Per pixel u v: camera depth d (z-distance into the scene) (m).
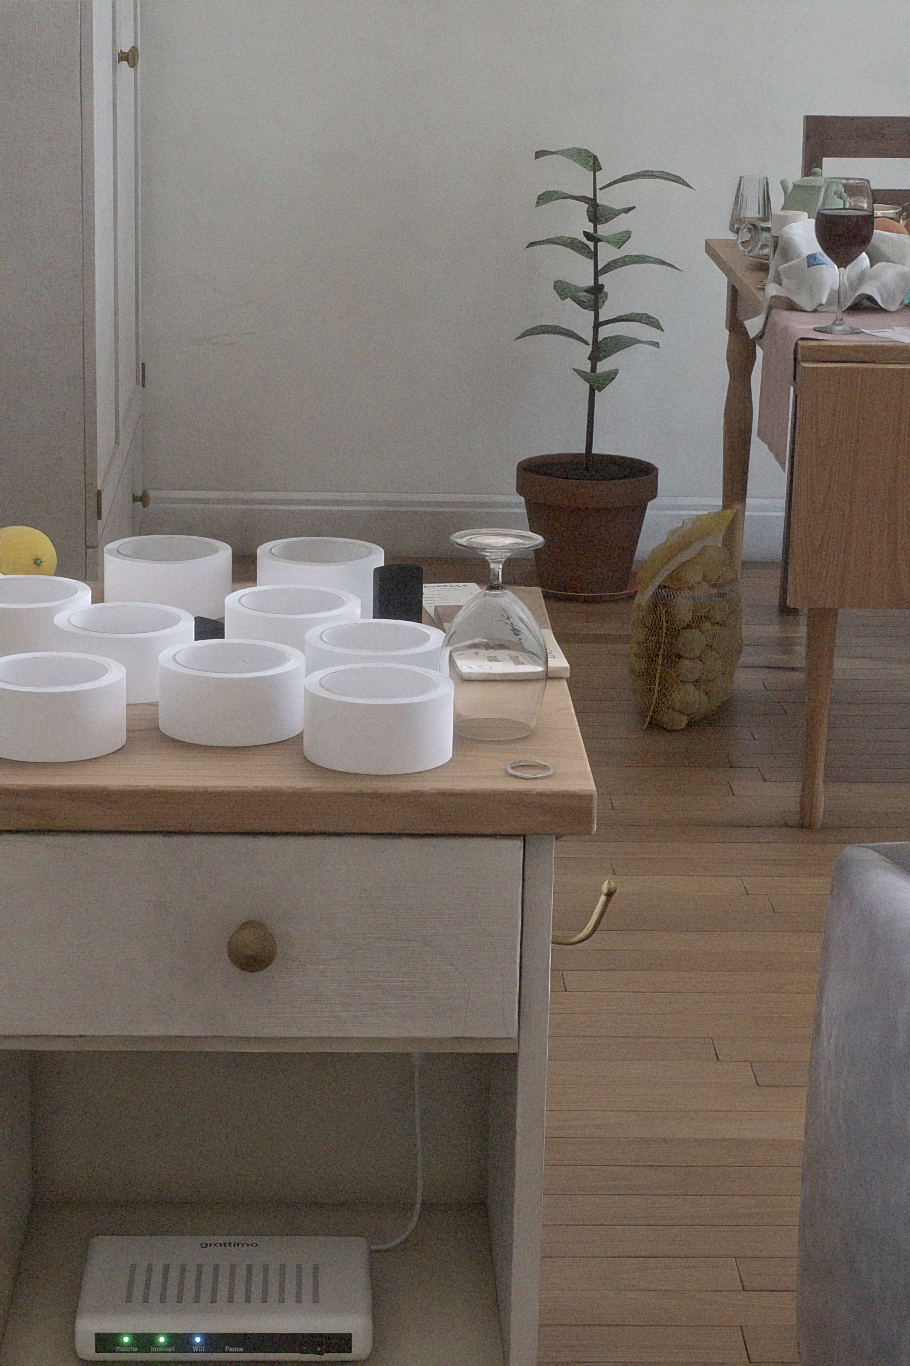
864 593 4.424
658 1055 3.740
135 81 5.846
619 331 6.160
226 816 1.970
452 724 2.034
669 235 6.111
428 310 6.133
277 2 5.956
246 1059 2.364
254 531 6.227
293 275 6.103
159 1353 2.128
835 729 5.119
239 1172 2.390
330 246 6.090
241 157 6.035
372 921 2.001
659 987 3.959
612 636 5.676
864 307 4.689
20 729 2.002
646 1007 3.892
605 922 4.190
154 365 6.141
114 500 5.308
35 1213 2.368
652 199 6.090
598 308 5.868
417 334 6.145
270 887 1.992
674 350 6.175
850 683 5.398
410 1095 2.378
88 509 4.914
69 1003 2.009
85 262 4.806
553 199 5.773
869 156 5.669
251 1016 2.016
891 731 5.115
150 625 2.214
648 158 6.067
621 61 6.014
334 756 2.001
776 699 5.288
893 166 6.091
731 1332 3.054
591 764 4.896
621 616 5.821
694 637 5.047
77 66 4.721
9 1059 2.195
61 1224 2.350
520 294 6.131
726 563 5.177
